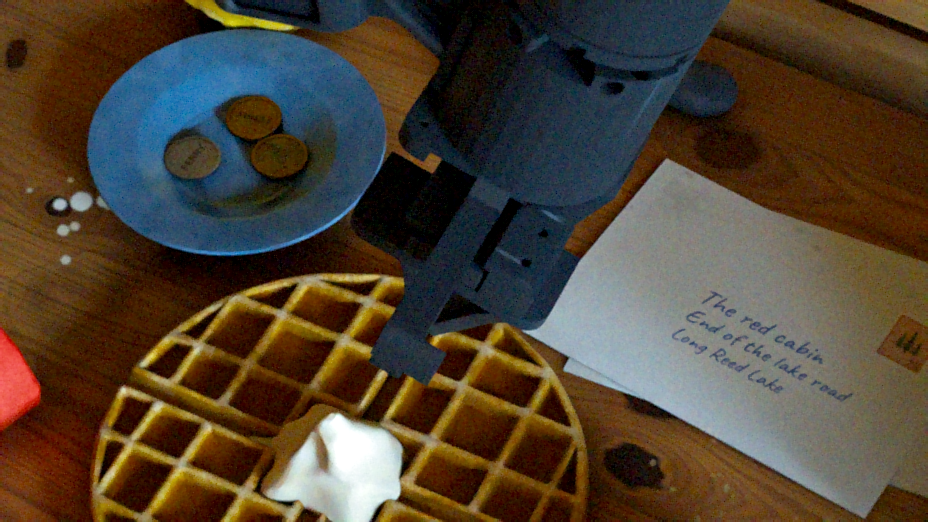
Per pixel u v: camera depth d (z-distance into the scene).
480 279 0.579
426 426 0.771
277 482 0.744
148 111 0.862
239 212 0.835
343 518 0.737
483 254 0.581
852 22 0.895
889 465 0.775
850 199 0.854
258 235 0.820
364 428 0.742
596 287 0.824
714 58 0.901
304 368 0.787
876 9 0.876
